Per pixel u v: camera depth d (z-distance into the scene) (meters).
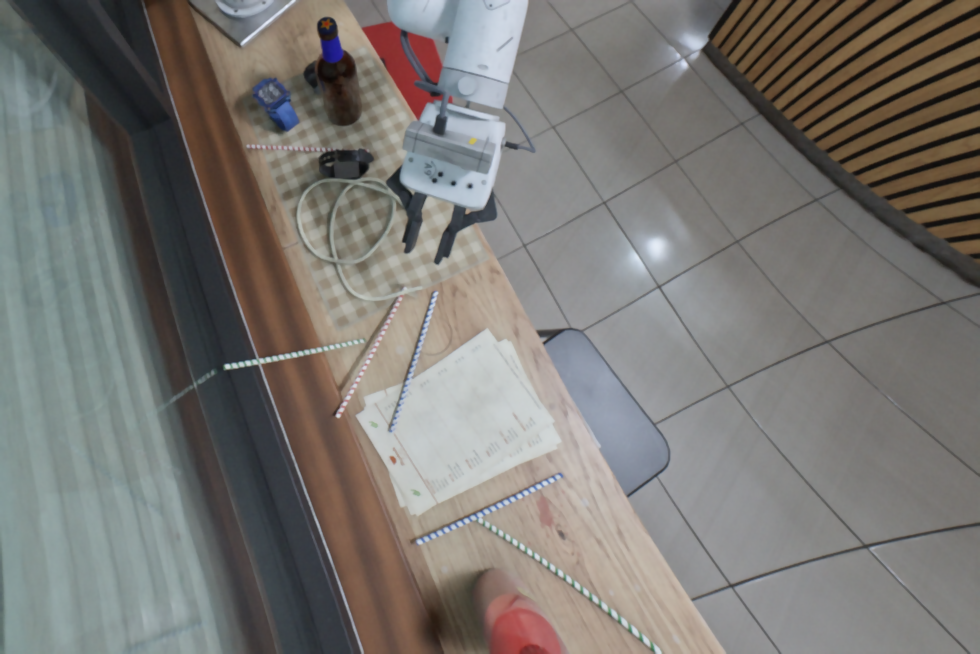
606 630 0.497
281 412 0.664
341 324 0.735
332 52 0.748
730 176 1.508
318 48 0.985
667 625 0.492
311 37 1.001
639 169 1.599
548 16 1.969
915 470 1.114
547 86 1.827
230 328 0.694
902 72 1.154
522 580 0.529
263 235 0.797
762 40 1.440
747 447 1.173
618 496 0.548
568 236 1.557
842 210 1.382
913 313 1.241
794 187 1.443
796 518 1.102
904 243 1.316
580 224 1.565
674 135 1.623
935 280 1.267
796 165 1.472
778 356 1.248
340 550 0.562
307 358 0.693
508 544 0.549
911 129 1.185
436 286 0.733
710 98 1.651
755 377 1.237
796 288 1.314
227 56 1.021
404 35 0.662
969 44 1.042
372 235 0.791
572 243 1.543
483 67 0.554
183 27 1.041
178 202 0.806
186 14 1.057
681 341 1.322
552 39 1.916
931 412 1.153
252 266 0.776
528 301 1.492
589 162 1.655
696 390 1.254
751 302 1.323
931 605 1.033
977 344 1.198
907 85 1.148
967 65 1.064
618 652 0.489
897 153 1.220
